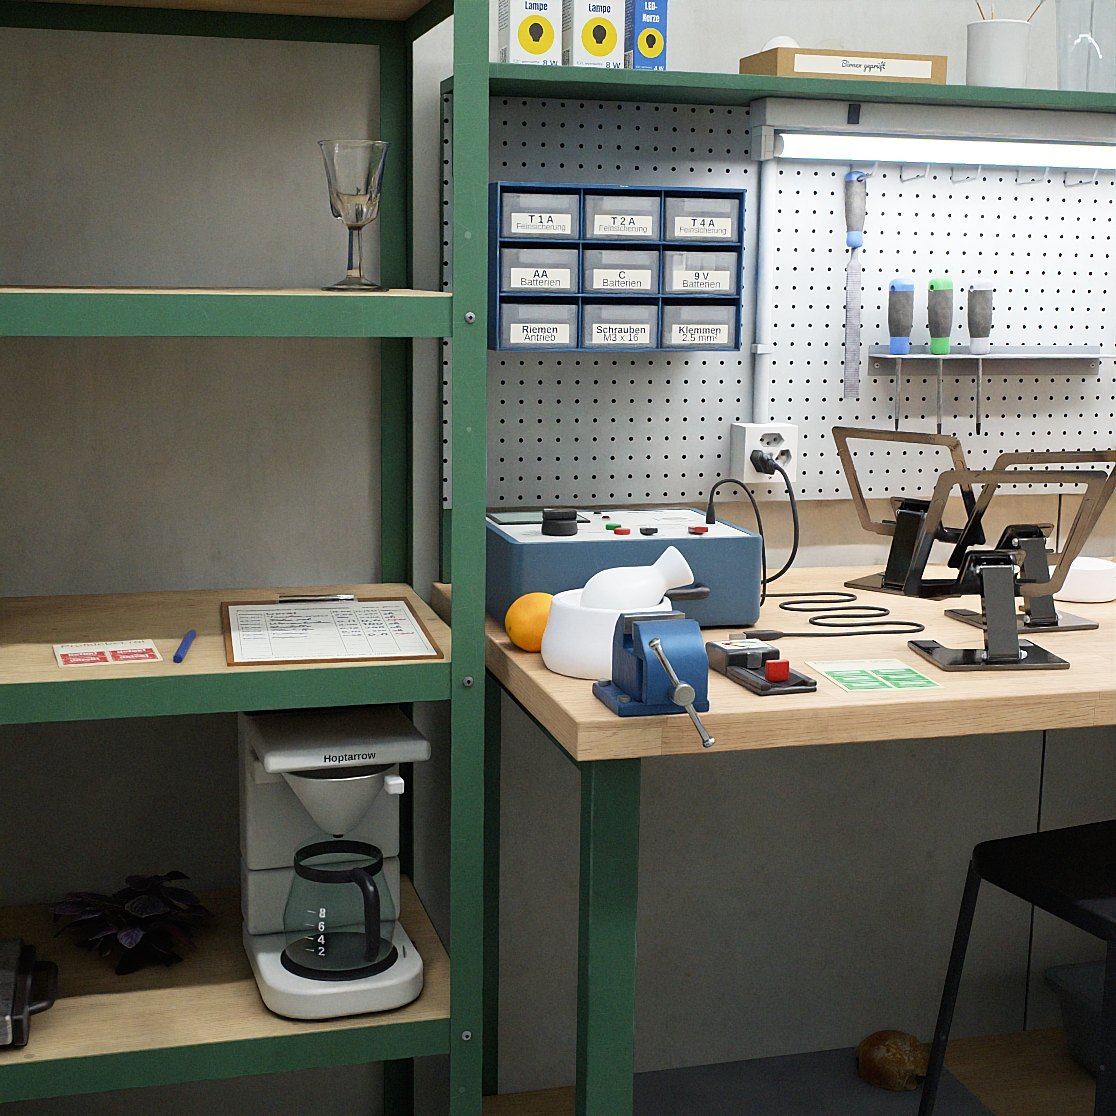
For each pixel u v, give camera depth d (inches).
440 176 82.45
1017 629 75.23
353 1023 70.63
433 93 82.68
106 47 78.29
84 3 76.52
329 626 74.00
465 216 65.62
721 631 75.04
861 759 95.46
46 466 80.78
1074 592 82.52
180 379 81.77
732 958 95.42
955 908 98.85
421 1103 91.78
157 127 79.50
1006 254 90.34
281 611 77.04
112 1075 67.80
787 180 86.30
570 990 93.03
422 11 76.63
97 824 84.39
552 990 92.73
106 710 65.24
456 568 67.95
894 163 87.72
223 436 82.79
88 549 81.98
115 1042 68.56
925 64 80.61
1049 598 76.45
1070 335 92.21
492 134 81.84
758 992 96.25
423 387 85.05
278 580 84.75
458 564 67.95
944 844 97.90
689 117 84.34
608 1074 64.88
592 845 63.06
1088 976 94.83
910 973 98.78
